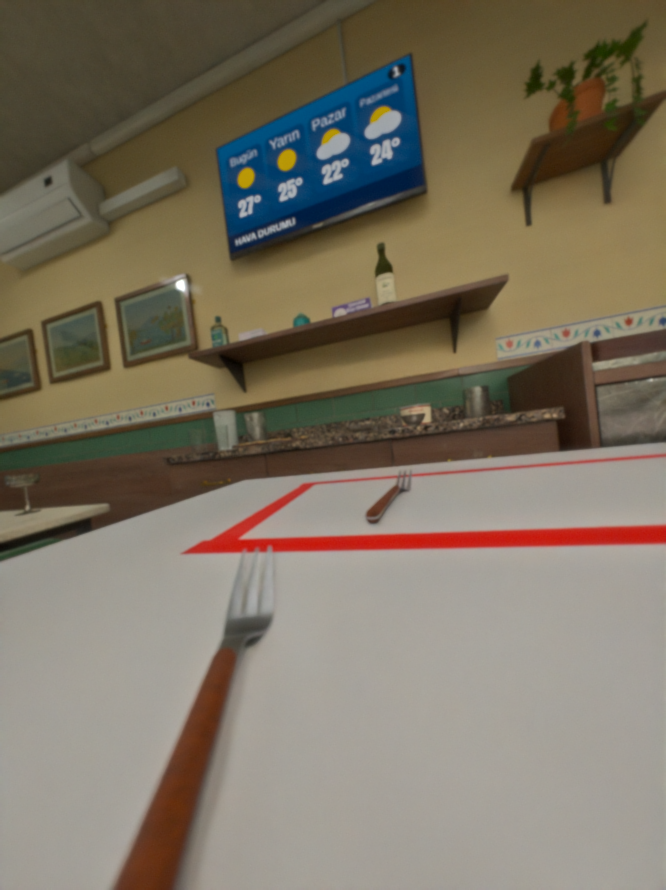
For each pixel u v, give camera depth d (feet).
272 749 0.271
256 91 4.663
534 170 3.425
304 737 0.279
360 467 3.014
